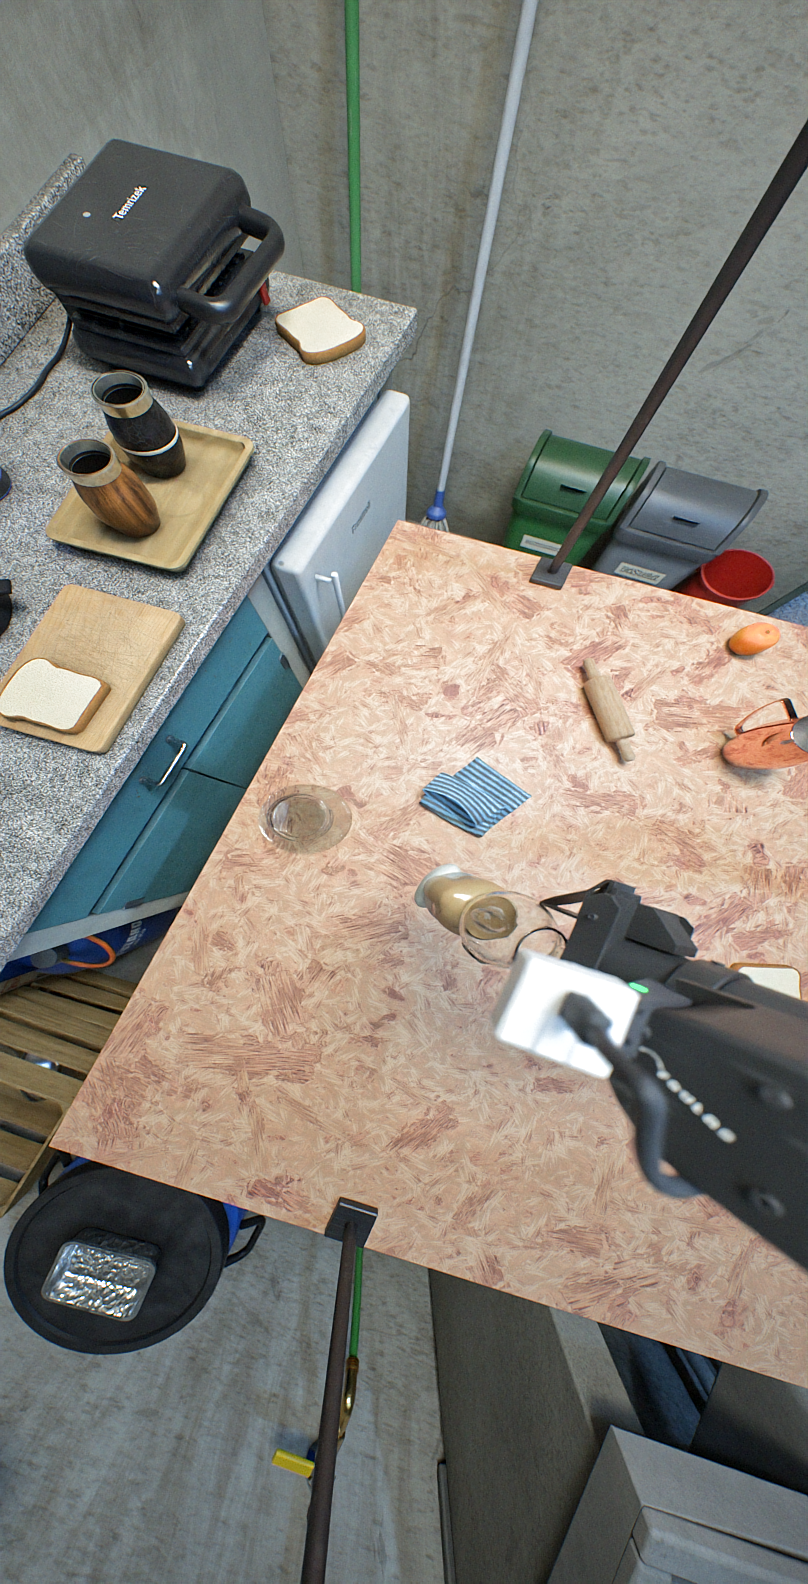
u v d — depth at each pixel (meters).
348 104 0.626
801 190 0.619
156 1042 0.546
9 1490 0.516
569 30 0.557
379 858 0.580
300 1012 0.552
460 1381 0.698
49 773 0.465
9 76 0.444
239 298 0.447
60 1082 0.826
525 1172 0.528
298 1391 0.684
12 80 0.447
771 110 0.567
